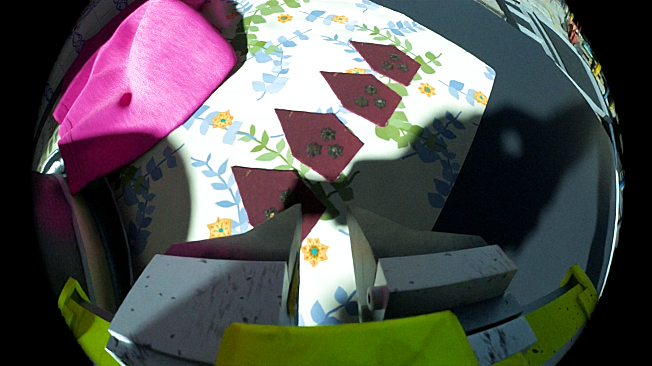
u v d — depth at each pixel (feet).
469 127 0.600
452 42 0.731
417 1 0.819
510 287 0.460
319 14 0.735
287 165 0.539
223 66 0.595
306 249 0.480
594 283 0.436
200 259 0.178
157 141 0.542
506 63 0.727
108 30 0.734
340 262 0.474
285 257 0.198
